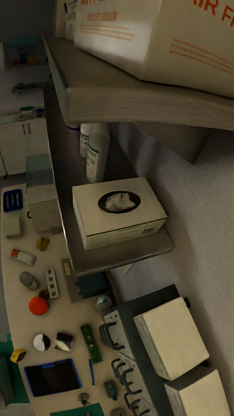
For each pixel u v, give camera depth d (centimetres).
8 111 192.4
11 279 91.3
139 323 31.1
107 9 9.6
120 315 34.6
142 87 9.0
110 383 64.4
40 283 93.5
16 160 227.9
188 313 29.8
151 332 27.2
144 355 29.8
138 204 38.0
